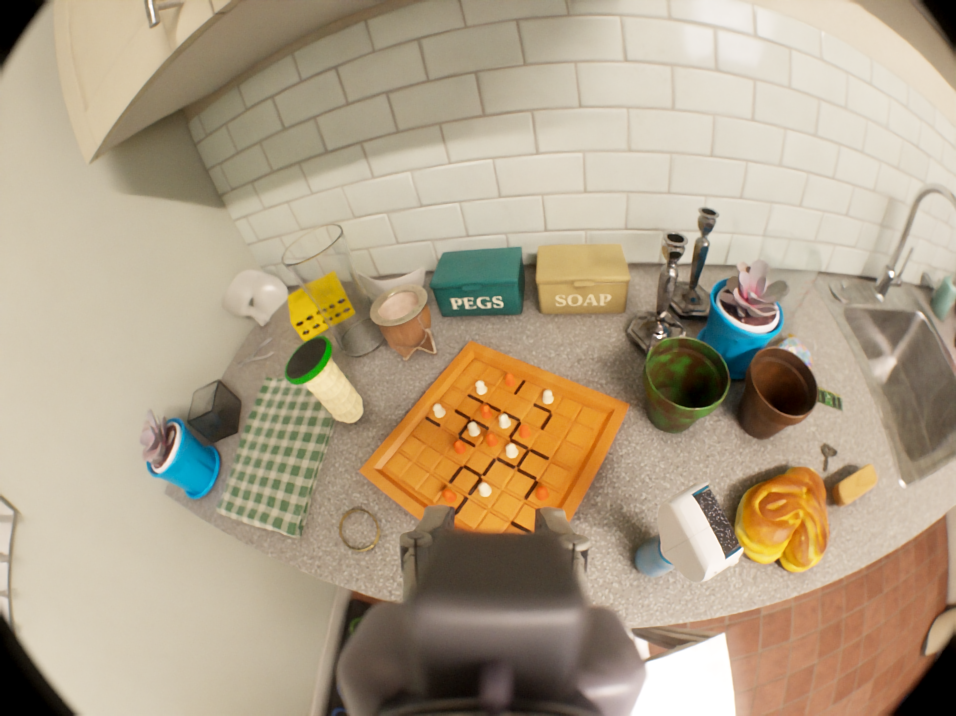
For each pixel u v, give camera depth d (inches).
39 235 7.65
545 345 21.72
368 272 30.31
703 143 17.17
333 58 16.20
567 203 22.74
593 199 22.13
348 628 37.20
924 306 14.49
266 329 29.08
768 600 8.77
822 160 14.34
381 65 16.71
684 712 9.28
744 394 14.55
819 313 18.40
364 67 16.80
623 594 11.39
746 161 17.04
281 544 15.11
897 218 13.49
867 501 9.16
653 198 21.06
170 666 10.87
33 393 7.76
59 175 8.11
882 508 8.29
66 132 7.26
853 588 20.76
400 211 25.21
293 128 20.17
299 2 8.31
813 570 8.60
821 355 16.19
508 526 14.12
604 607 2.16
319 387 17.16
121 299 16.08
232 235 27.38
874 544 7.33
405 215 25.37
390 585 13.32
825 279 20.25
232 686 16.08
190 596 17.36
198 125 19.20
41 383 8.60
